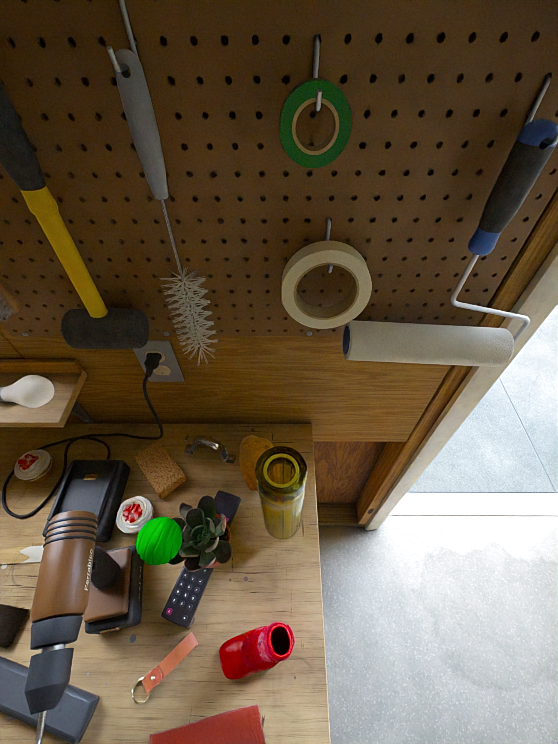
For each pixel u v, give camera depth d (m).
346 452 1.135
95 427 0.803
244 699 0.511
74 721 0.479
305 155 0.310
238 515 0.676
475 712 1.142
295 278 0.413
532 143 0.303
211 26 0.275
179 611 0.562
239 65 0.294
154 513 0.680
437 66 0.293
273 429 0.796
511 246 0.424
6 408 0.600
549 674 1.200
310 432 0.790
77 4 0.266
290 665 0.535
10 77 0.301
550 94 0.308
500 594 1.348
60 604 0.400
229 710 0.504
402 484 1.072
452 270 0.452
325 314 0.460
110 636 0.560
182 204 0.387
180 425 0.804
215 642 0.554
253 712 0.496
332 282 0.468
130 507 0.641
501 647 1.247
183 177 0.364
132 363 0.643
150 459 0.721
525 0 0.263
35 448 0.771
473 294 0.482
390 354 0.480
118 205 0.388
